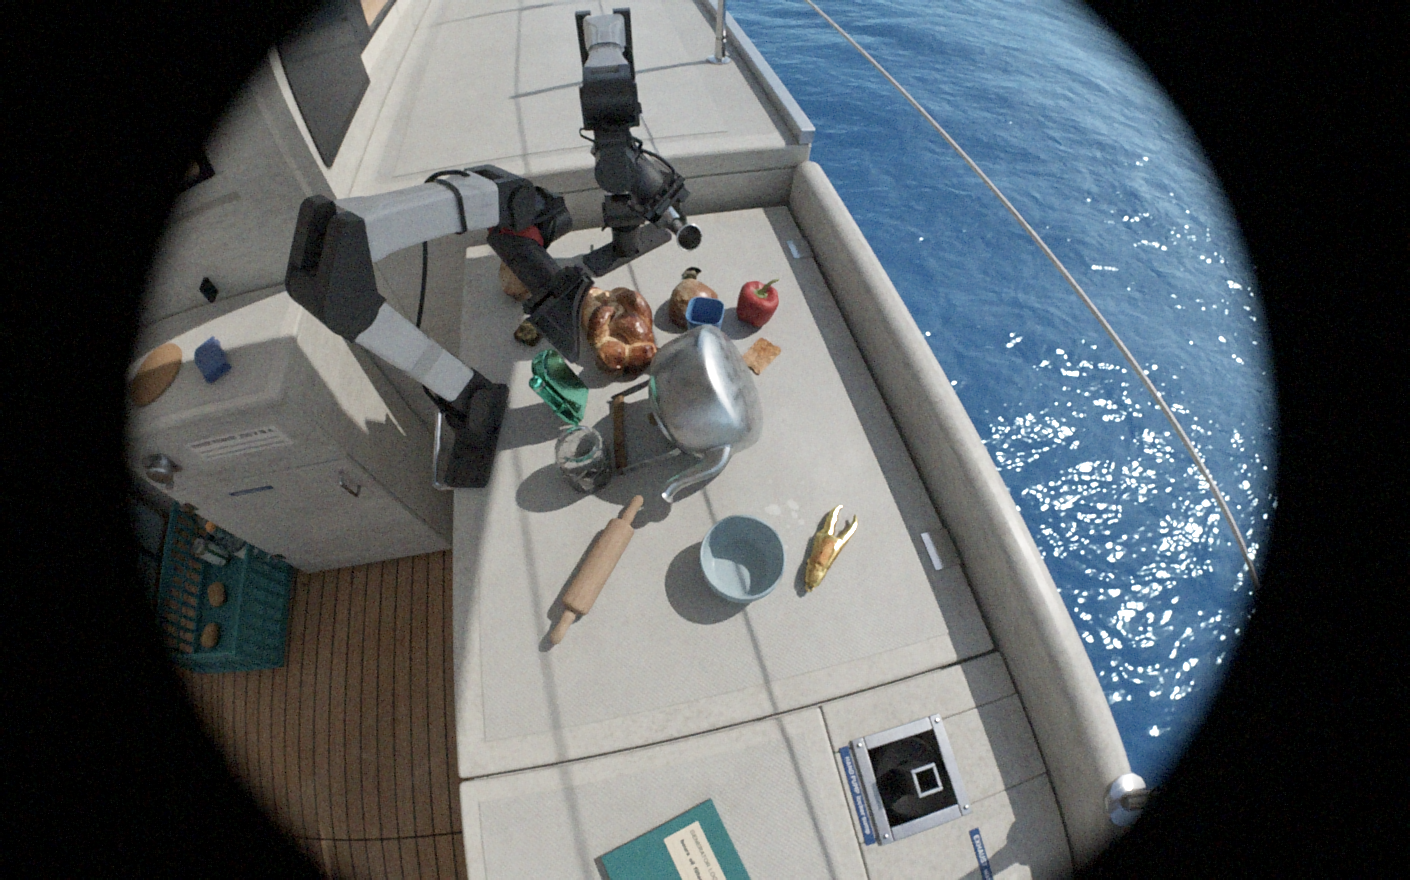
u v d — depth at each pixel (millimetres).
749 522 729
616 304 927
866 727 632
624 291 932
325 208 466
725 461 704
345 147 998
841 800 588
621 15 735
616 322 891
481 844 551
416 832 1266
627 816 575
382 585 1631
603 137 639
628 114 665
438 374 669
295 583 1617
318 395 1057
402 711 1435
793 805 584
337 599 1599
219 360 914
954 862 546
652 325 951
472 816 567
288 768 1315
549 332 712
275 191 893
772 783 597
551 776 596
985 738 622
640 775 599
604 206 960
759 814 579
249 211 906
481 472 797
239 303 1033
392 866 1208
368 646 1527
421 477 1548
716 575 721
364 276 486
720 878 531
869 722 635
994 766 604
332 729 1391
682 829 558
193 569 1535
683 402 679
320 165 888
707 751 616
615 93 638
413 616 1584
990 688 655
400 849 1237
